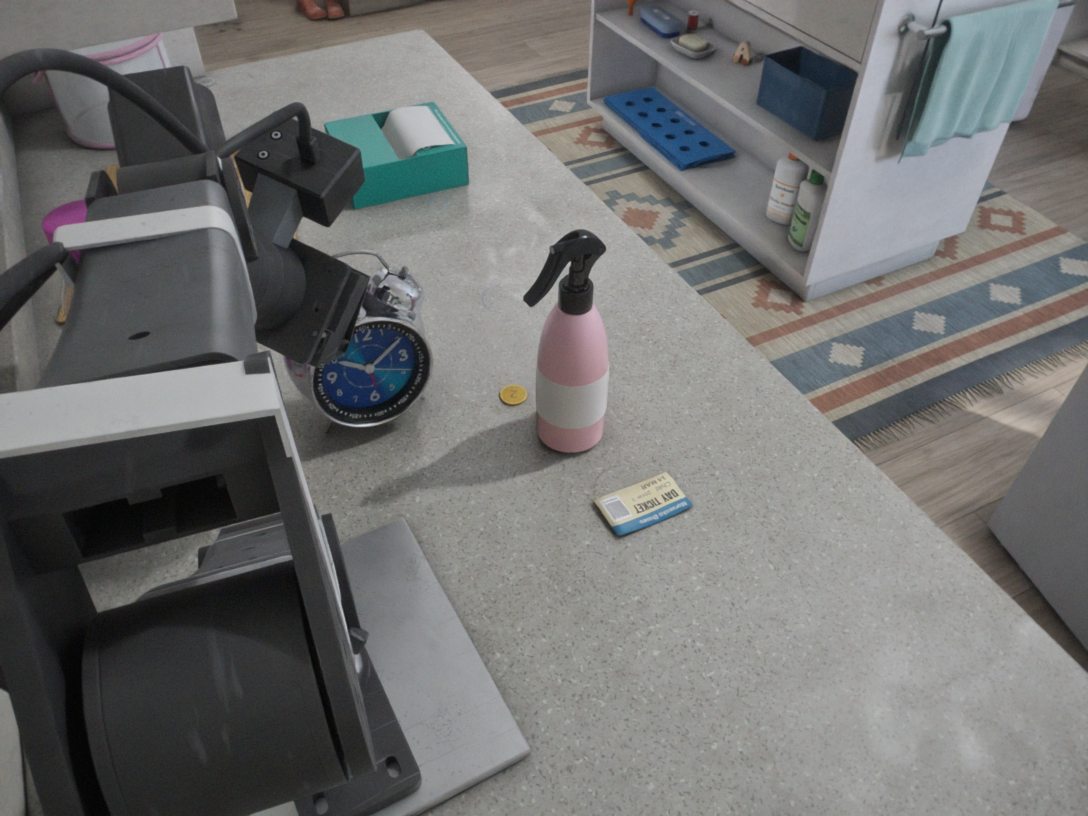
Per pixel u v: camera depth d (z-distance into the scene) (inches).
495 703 21.99
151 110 14.83
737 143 106.74
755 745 21.47
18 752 19.13
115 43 45.50
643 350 32.13
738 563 25.35
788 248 90.69
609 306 34.02
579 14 149.22
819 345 86.14
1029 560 65.48
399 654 23.00
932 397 80.70
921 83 72.55
